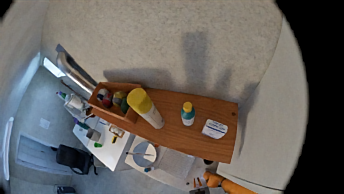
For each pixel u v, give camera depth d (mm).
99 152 1267
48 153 2310
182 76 358
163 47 277
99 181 1961
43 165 1599
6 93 240
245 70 184
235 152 260
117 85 559
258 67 144
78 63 609
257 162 107
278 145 54
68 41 393
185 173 812
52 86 1784
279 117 70
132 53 354
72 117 2254
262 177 62
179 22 183
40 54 750
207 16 136
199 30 177
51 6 164
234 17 98
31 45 324
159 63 349
